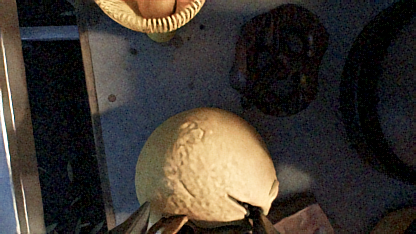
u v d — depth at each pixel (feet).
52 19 3.066
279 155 0.802
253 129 0.555
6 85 0.837
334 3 0.780
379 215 0.868
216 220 0.472
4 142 0.815
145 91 0.731
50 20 3.064
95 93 0.719
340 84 0.799
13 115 0.872
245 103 0.767
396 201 0.872
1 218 0.835
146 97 0.733
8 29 0.880
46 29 2.649
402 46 0.653
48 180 3.230
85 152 3.256
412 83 0.608
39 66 3.095
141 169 0.527
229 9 0.741
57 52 3.107
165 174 0.479
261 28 0.702
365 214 0.861
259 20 0.704
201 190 0.460
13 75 0.889
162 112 0.743
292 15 0.707
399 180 0.807
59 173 3.239
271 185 0.519
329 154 0.824
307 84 0.739
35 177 0.977
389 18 0.733
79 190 3.290
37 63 3.089
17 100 0.901
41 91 3.124
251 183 0.479
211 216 0.470
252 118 0.780
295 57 0.724
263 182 0.499
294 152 0.807
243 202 0.500
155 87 0.734
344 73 0.786
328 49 0.791
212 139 0.484
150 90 0.733
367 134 0.768
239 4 0.743
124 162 0.742
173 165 0.475
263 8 0.753
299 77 0.755
